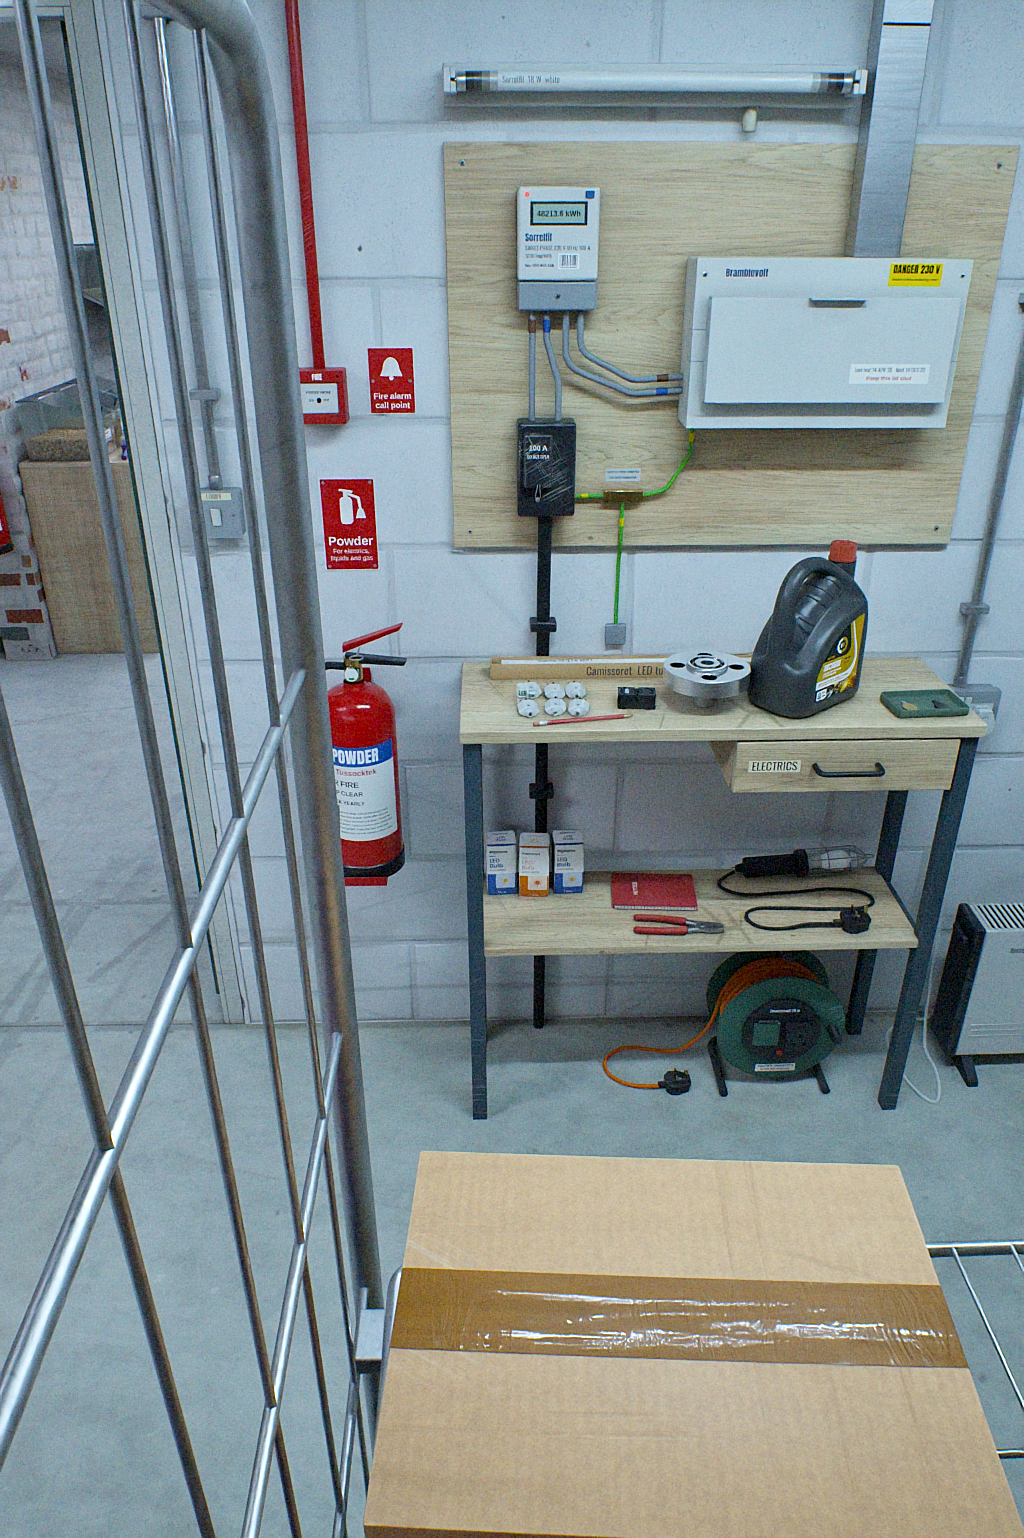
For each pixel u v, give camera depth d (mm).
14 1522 1493
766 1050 2204
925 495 1903
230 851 410
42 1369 1700
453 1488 482
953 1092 2247
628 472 1871
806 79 1543
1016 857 2291
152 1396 1662
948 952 2261
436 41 1584
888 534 1935
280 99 1613
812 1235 605
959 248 1716
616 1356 540
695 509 1905
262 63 442
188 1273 1862
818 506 1908
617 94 1583
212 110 393
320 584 1971
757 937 2015
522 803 2198
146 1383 1681
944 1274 1854
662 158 1647
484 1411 515
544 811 2171
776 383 1694
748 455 1863
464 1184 639
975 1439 500
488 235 1692
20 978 2596
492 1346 545
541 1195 631
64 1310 1795
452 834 2228
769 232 1699
